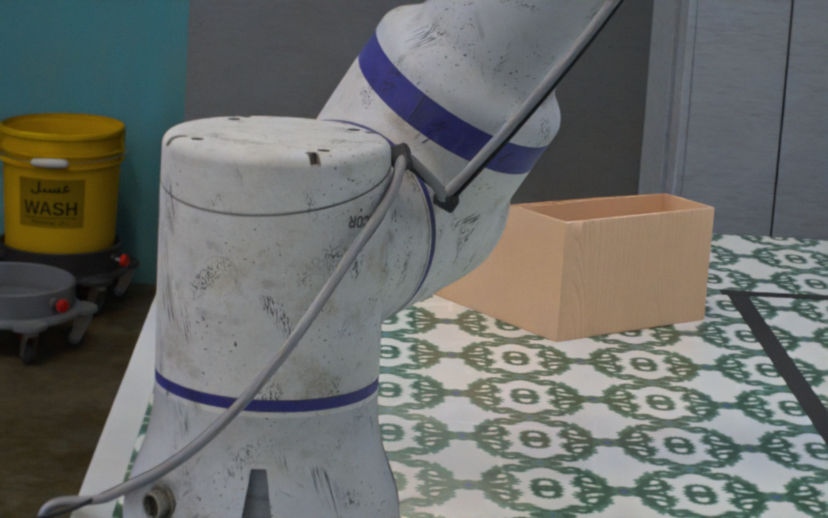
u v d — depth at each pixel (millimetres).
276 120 1493
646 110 3398
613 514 1608
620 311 2121
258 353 1398
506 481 1665
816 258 2524
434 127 1525
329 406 1425
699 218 2161
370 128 1535
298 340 1352
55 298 4642
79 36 5223
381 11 5258
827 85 3048
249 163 1367
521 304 2112
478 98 1520
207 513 1414
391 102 1532
